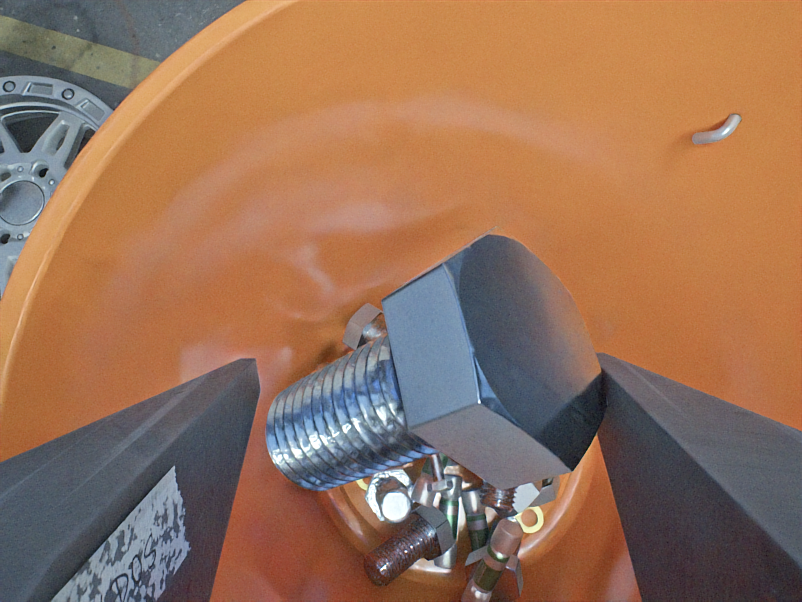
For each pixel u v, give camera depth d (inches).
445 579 14.86
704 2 6.48
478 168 10.31
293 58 6.60
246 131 7.03
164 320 7.59
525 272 3.20
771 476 2.09
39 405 5.59
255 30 5.97
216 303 8.79
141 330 7.14
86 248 5.82
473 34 7.30
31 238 5.44
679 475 2.37
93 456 2.43
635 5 6.76
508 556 12.49
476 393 2.55
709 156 8.29
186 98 5.98
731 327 10.00
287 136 7.65
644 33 7.08
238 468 3.43
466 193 11.14
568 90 8.25
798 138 7.22
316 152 8.35
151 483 2.36
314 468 3.78
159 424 2.76
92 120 44.67
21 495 2.13
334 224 10.48
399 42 7.15
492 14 7.03
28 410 5.45
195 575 2.77
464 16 7.00
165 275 7.27
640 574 2.84
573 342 3.25
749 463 2.19
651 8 6.75
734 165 8.13
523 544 15.09
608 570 12.38
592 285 12.86
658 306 11.51
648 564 2.73
